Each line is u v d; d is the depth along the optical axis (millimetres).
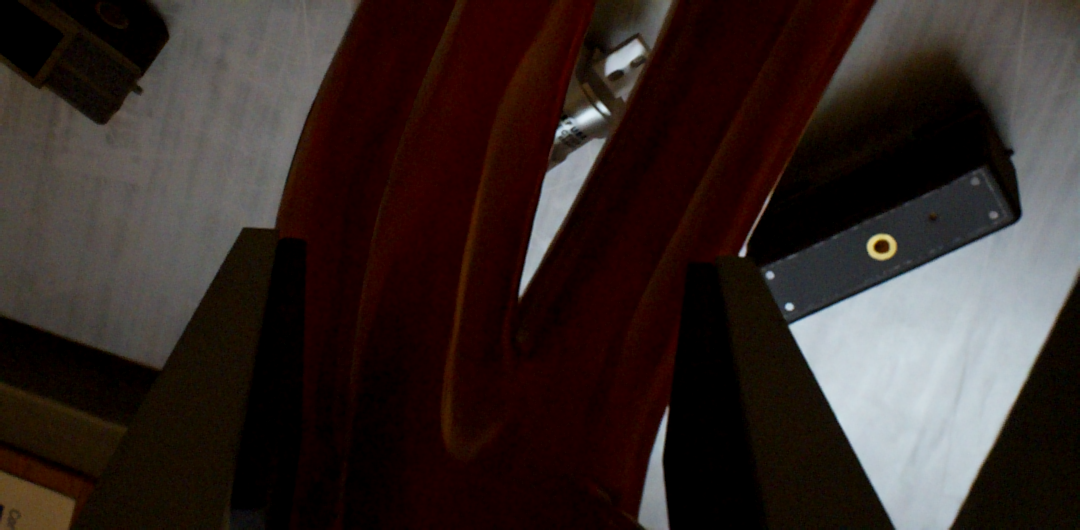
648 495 688
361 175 202
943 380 649
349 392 158
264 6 638
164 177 670
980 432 655
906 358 648
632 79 607
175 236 679
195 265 682
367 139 207
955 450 659
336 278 185
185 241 679
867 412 659
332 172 200
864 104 615
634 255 180
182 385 130
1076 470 893
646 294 177
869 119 616
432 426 152
